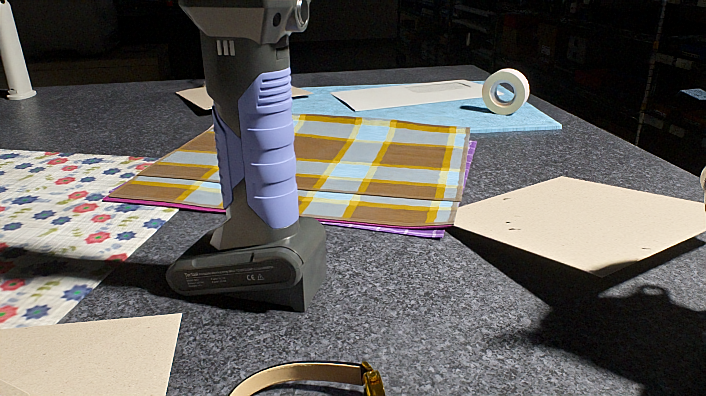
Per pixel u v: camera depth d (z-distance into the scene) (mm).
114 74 2317
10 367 281
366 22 6905
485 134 635
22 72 810
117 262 383
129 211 457
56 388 268
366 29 6938
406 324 319
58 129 674
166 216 448
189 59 2775
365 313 329
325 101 763
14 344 300
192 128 671
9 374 276
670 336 306
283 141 303
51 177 528
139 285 359
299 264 315
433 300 340
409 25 5480
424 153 560
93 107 766
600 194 452
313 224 346
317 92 811
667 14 2105
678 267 371
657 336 306
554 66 2984
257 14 265
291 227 326
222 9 267
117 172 538
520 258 384
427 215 435
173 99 801
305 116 644
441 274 367
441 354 295
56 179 523
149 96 819
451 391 271
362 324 319
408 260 384
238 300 343
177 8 2888
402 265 378
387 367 287
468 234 417
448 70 961
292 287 325
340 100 767
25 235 421
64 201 477
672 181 504
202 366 289
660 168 533
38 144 623
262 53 280
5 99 814
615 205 423
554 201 446
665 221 381
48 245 406
